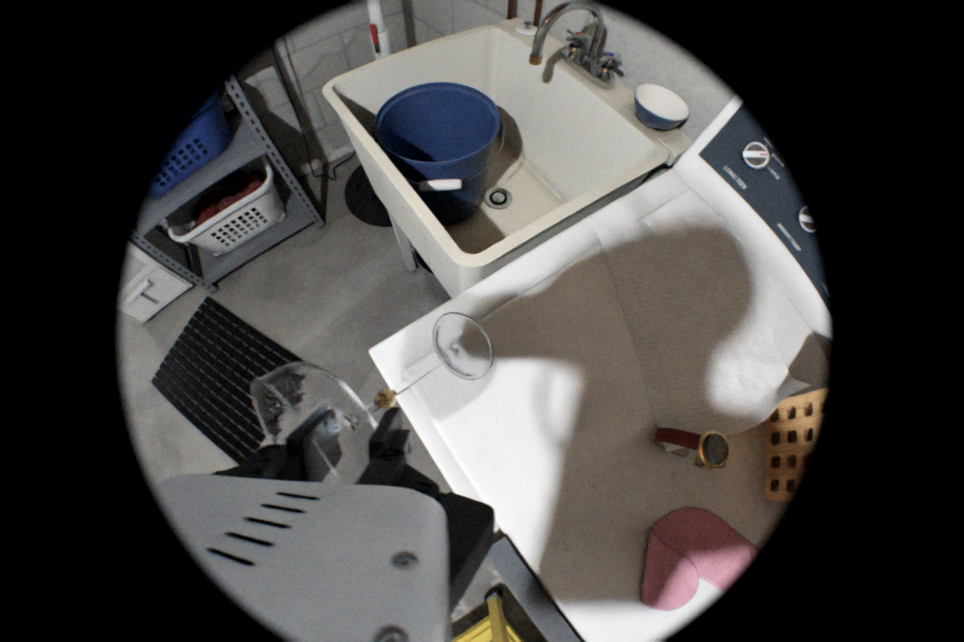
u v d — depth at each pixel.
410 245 1.262
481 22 0.878
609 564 0.291
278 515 0.073
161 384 1.248
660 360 0.355
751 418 0.328
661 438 0.301
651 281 0.385
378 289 1.408
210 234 1.193
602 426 0.333
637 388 0.346
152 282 1.187
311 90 1.264
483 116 0.717
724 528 0.296
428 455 1.198
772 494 0.294
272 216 1.347
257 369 1.277
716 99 0.498
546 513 0.306
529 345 0.359
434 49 0.675
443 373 0.349
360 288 1.408
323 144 1.532
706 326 0.369
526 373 0.350
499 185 0.908
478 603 1.039
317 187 1.587
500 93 0.846
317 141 1.497
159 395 1.243
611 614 0.275
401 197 0.602
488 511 0.101
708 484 0.313
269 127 1.287
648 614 0.273
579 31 0.645
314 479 0.138
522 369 0.351
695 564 0.285
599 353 0.357
